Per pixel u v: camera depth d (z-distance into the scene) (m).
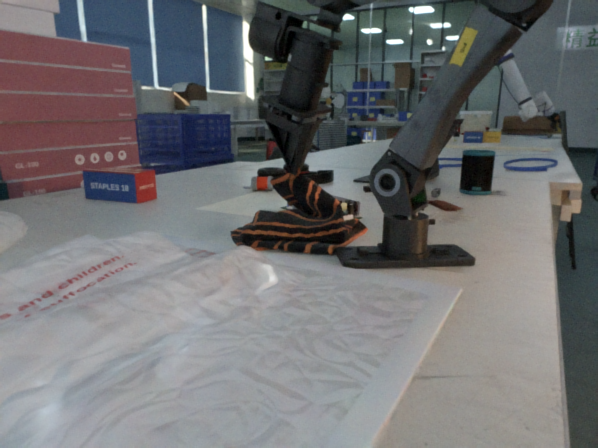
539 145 2.917
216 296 0.482
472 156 1.151
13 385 0.324
